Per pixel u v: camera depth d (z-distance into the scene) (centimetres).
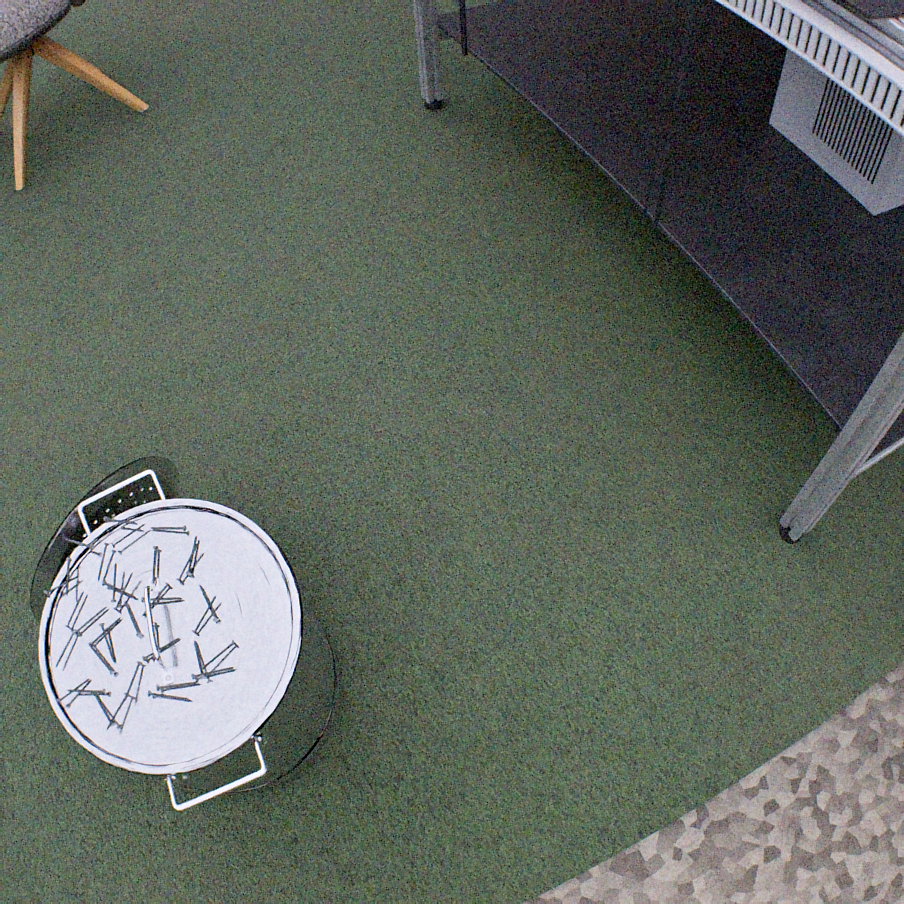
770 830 89.2
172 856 90.9
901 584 103.7
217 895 88.2
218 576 81.3
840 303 101.9
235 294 140.5
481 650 104.1
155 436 125.3
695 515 112.1
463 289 137.2
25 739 99.4
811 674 98.4
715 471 115.6
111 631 78.5
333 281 140.3
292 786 95.8
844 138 108.9
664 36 141.9
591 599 106.7
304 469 120.2
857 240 108.6
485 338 131.1
